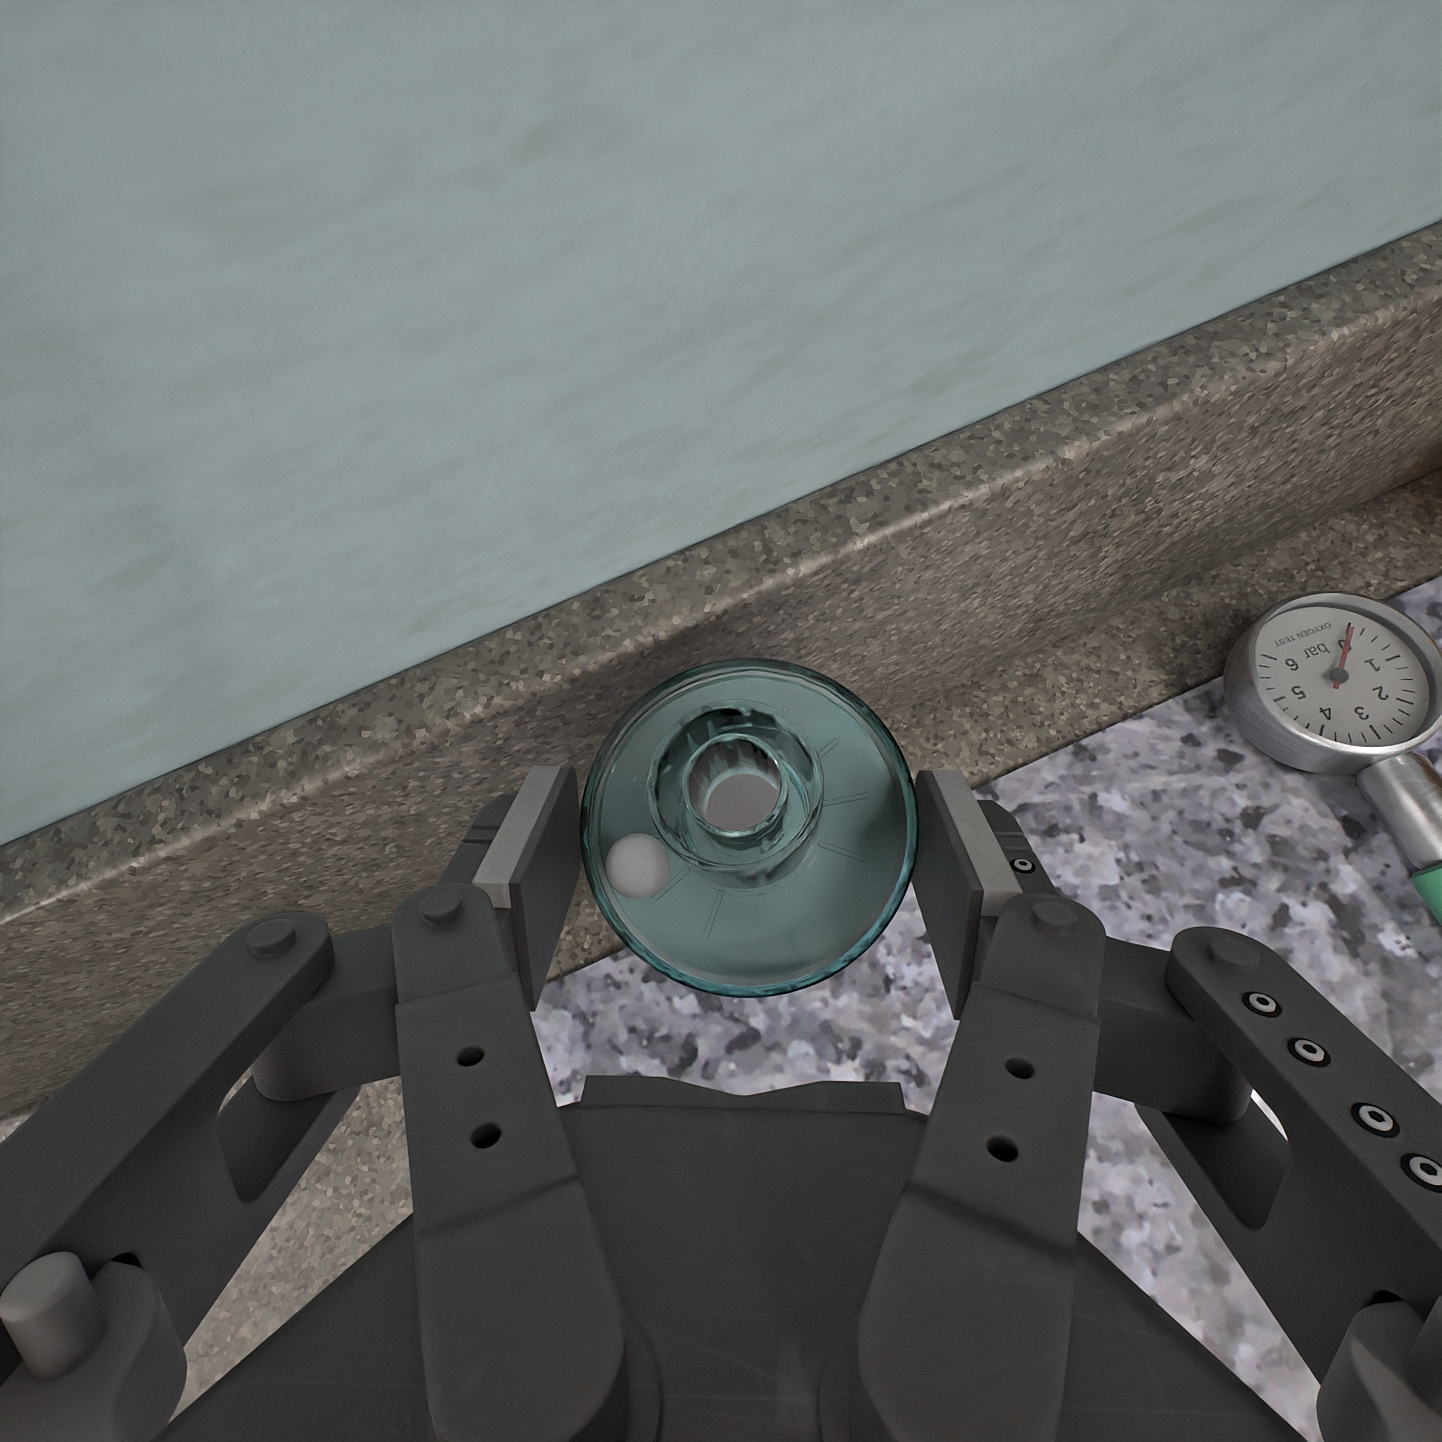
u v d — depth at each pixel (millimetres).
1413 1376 61
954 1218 58
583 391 127
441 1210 61
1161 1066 95
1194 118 130
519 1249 56
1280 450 202
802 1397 55
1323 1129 74
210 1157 81
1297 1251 78
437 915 99
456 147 92
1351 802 223
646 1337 58
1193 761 233
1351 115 142
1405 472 251
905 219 124
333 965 99
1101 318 162
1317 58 129
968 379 161
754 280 123
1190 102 127
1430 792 203
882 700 238
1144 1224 192
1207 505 212
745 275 121
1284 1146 93
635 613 163
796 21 95
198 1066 80
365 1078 101
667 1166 71
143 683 142
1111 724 243
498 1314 52
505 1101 70
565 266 109
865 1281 62
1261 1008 86
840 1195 69
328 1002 96
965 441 169
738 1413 55
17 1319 60
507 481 136
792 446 157
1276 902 216
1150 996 95
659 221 109
